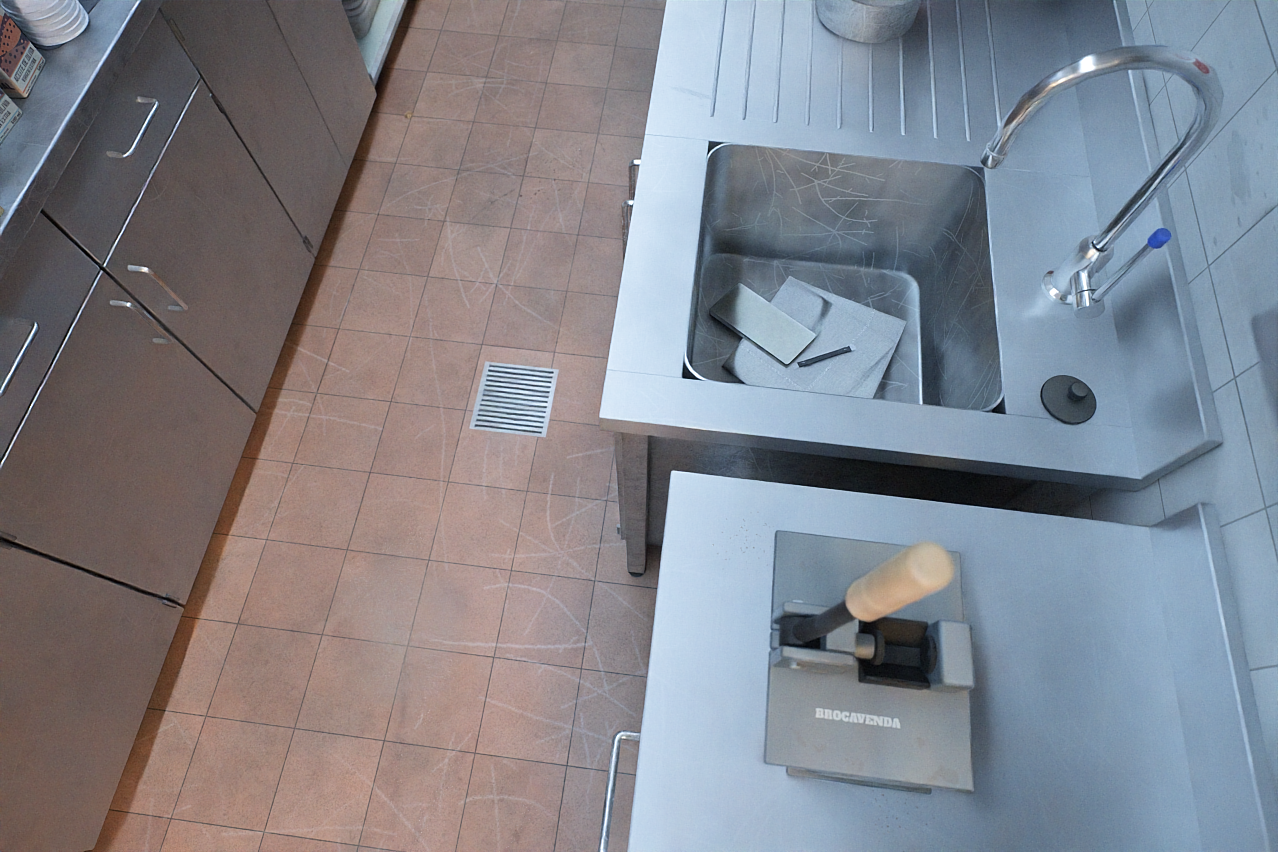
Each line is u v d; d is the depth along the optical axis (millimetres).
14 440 1175
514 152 2344
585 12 2616
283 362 2026
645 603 1759
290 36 1801
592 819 1571
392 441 1930
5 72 1158
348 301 2109
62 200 1212
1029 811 779
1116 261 1043
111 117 1292
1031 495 1109
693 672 836
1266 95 825
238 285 1708
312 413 1963
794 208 1271
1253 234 821
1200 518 822
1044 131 1178
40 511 1239
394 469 1898
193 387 1591
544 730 1643
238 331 1728
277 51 1755
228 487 1759
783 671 724
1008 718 817
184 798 1584
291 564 1795
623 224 1304
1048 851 764
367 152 2342
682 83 1219
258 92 1700
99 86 1235
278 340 1902
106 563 1399
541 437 1937
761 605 867
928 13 1288
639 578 1784
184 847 1546
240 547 1812
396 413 1964
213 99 1546
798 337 1289
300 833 1558
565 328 2075
